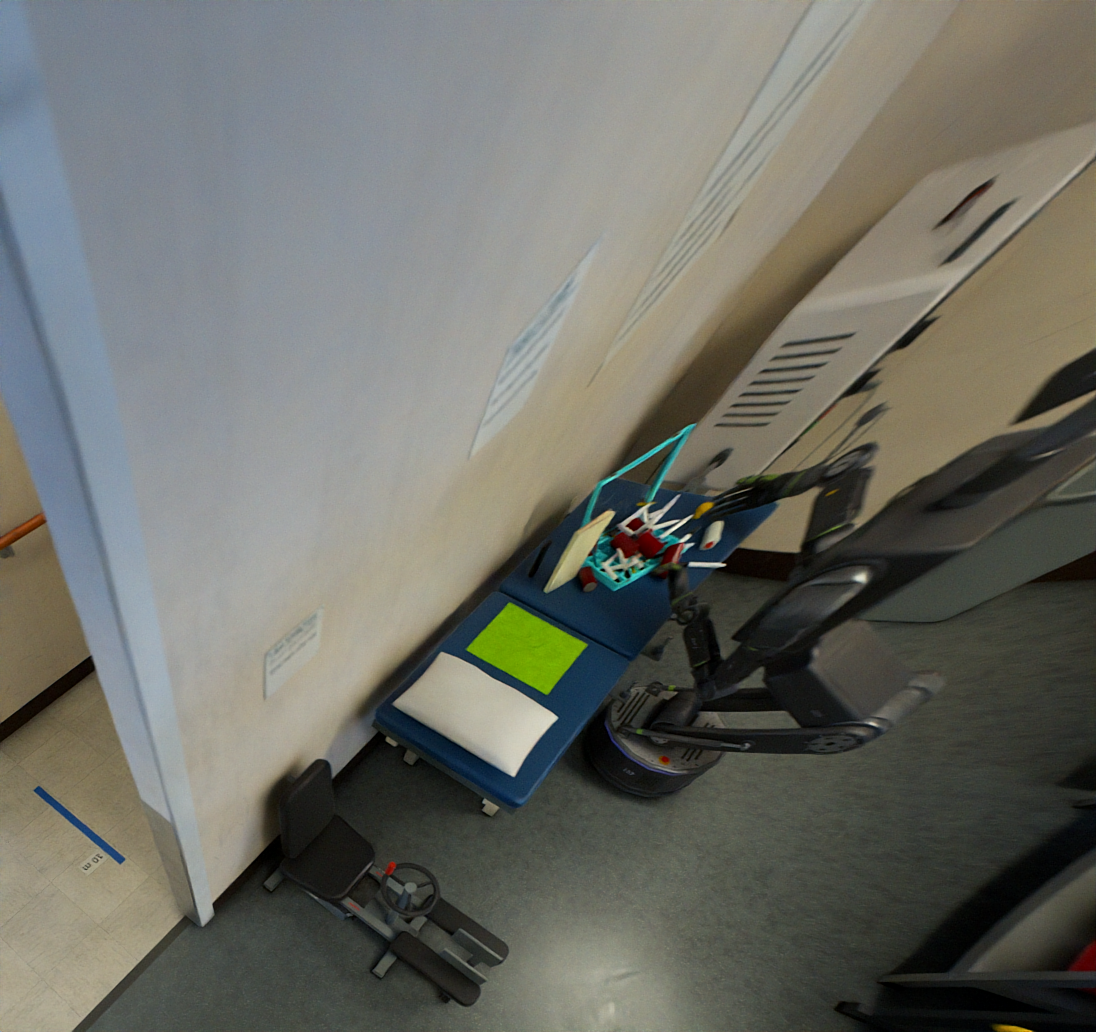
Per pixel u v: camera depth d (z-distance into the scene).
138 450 0.799
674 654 3.089
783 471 3.077
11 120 0.592
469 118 1.033
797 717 2.186
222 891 2.369
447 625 2.552
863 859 2.549
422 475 1.499
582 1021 2.242
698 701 2.482
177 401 0.803
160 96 0.682
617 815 2.651
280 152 0.793
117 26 0.649
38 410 0.716
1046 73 2.688
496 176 1.141
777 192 2.433
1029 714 2.822
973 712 2.841
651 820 2.639
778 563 3.231
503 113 1.092
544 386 1.790
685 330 2.602
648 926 2.413
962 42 2.706
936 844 2.577
